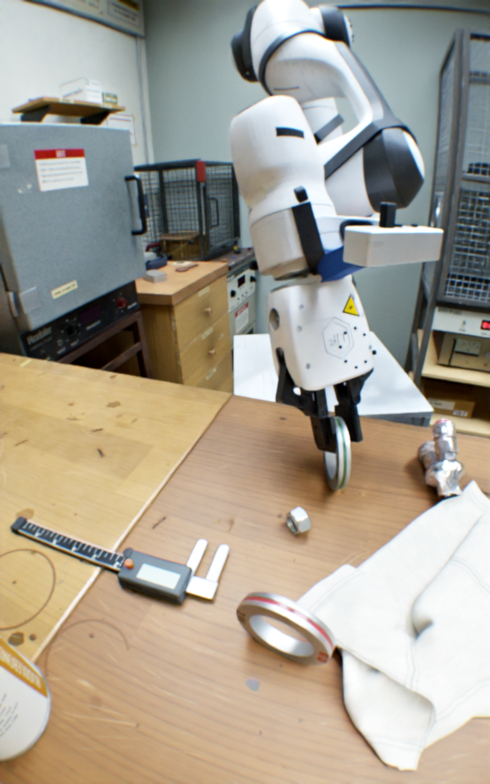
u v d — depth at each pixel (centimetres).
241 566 32.2
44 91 120.6
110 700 21.8
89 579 30.8
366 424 49.7
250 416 52.3
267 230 32.2
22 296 76.5
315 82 39.1
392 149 31.1
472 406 165.6
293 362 33.3
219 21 147.5
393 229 23.5
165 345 140.2
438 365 161.7
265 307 229.6
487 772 15.4
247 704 21.9
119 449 46.9
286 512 37.5
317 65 36.5
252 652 25.3
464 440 45.6
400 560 31.2
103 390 59.9
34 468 43.7
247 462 44.2
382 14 123.3
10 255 71.5
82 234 90.0
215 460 44.7
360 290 202.5
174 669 24.2
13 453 46.3
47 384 62.4
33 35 104.4
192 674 23.9
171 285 136.3
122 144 94.9
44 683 21.9
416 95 140.0
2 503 38.5
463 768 16.1
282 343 34.0
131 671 23.9
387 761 17.1
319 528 35.5
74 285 91.4
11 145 63.3
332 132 57.8
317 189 31.5
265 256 33.4
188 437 48.7
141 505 38.7
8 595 28.7
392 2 117.1
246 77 54.6
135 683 23.1
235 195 193.7
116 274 106.4
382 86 143.2
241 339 97.6
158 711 21.4
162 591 28.4
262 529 35.7
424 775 16.3
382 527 35.0
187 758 18.6
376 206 36.2
